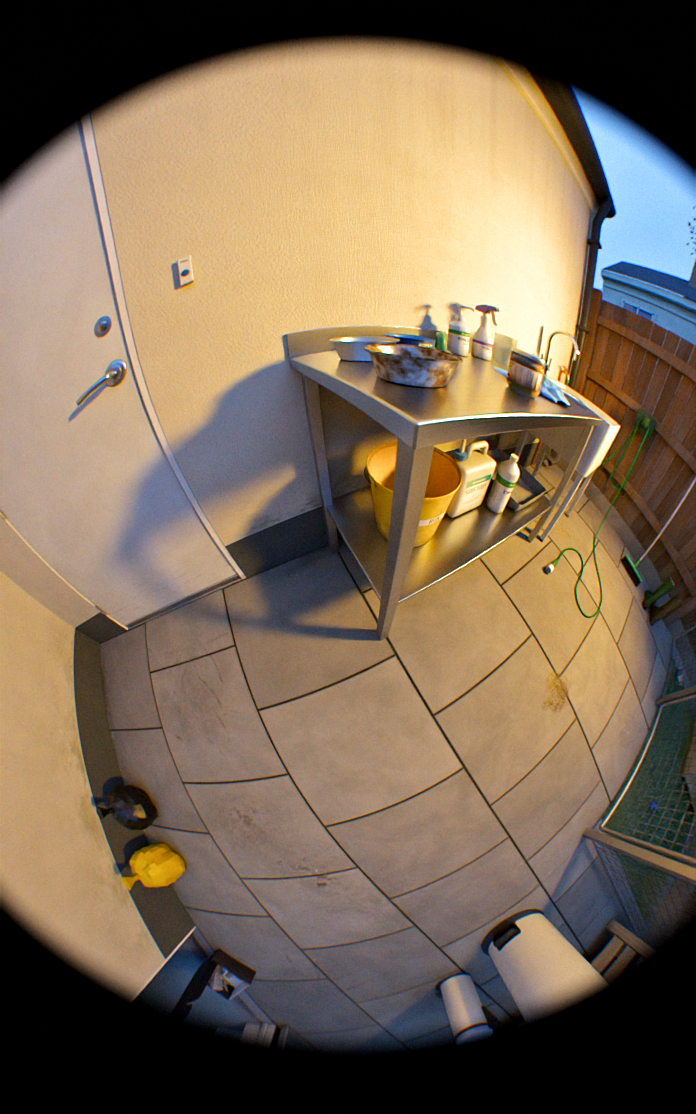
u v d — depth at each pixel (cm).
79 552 47.5
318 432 69.0
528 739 56.9
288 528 101.7
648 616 68.2
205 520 78.2
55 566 38.8
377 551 81.2
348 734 70.6
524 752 53.4
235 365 46.1
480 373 41.4
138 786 31.9
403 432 24.4
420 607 100.4
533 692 70.2
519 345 68.5
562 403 38.9
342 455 87.2
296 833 38.8
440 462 74.9
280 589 107.5
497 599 99.4
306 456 80.6
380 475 80.8
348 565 113.9
